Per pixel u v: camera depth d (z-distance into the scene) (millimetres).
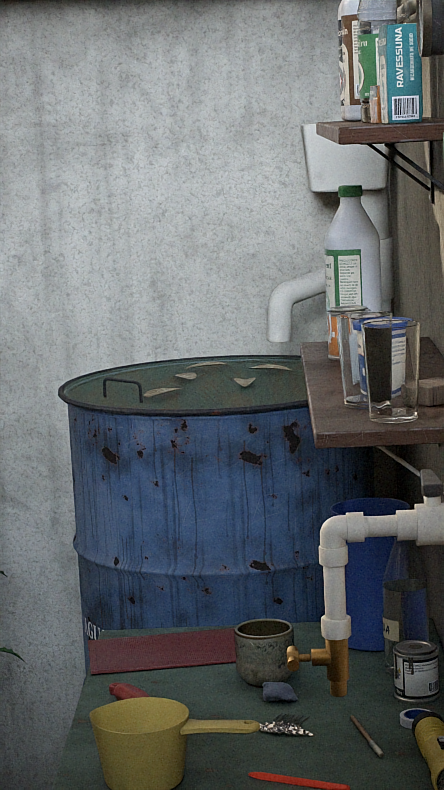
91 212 3326
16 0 3254
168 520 2789
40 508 3441
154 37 3261
